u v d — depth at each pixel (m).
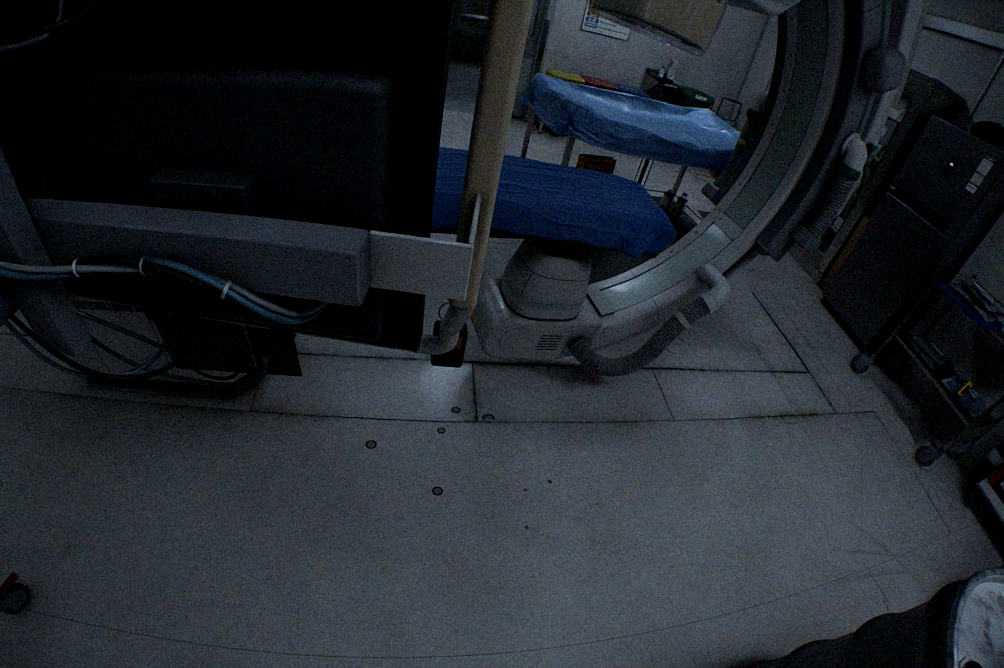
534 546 1.412
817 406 2.169
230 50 0.314
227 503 1.303
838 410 2.176
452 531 1.406
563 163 2.146
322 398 1.699
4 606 0.773
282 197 0.378
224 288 0.340
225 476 1.370
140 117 0.315
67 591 0.936
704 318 2.577
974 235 1.966
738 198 1.753
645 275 1.936
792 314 2.849
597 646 1.185
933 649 0.513
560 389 1.959
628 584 1.350
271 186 0.370
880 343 2.624
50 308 0.344
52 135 0.349
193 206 0.350
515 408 1.839
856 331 2.722
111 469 1.263
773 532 1.556
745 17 4.095
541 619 1.231
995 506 1.582
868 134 1.348
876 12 0.957
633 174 4.245
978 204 1.797
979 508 1.755
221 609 1.059
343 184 0.370
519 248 1.640
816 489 1.743
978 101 2.016
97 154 0.336
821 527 1.593
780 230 1.584
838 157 1.367
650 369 2.154
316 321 0.484
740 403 2.084
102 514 1.143
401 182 0.407
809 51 1.246
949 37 2.133
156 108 0.311
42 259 0.324
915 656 0.529
